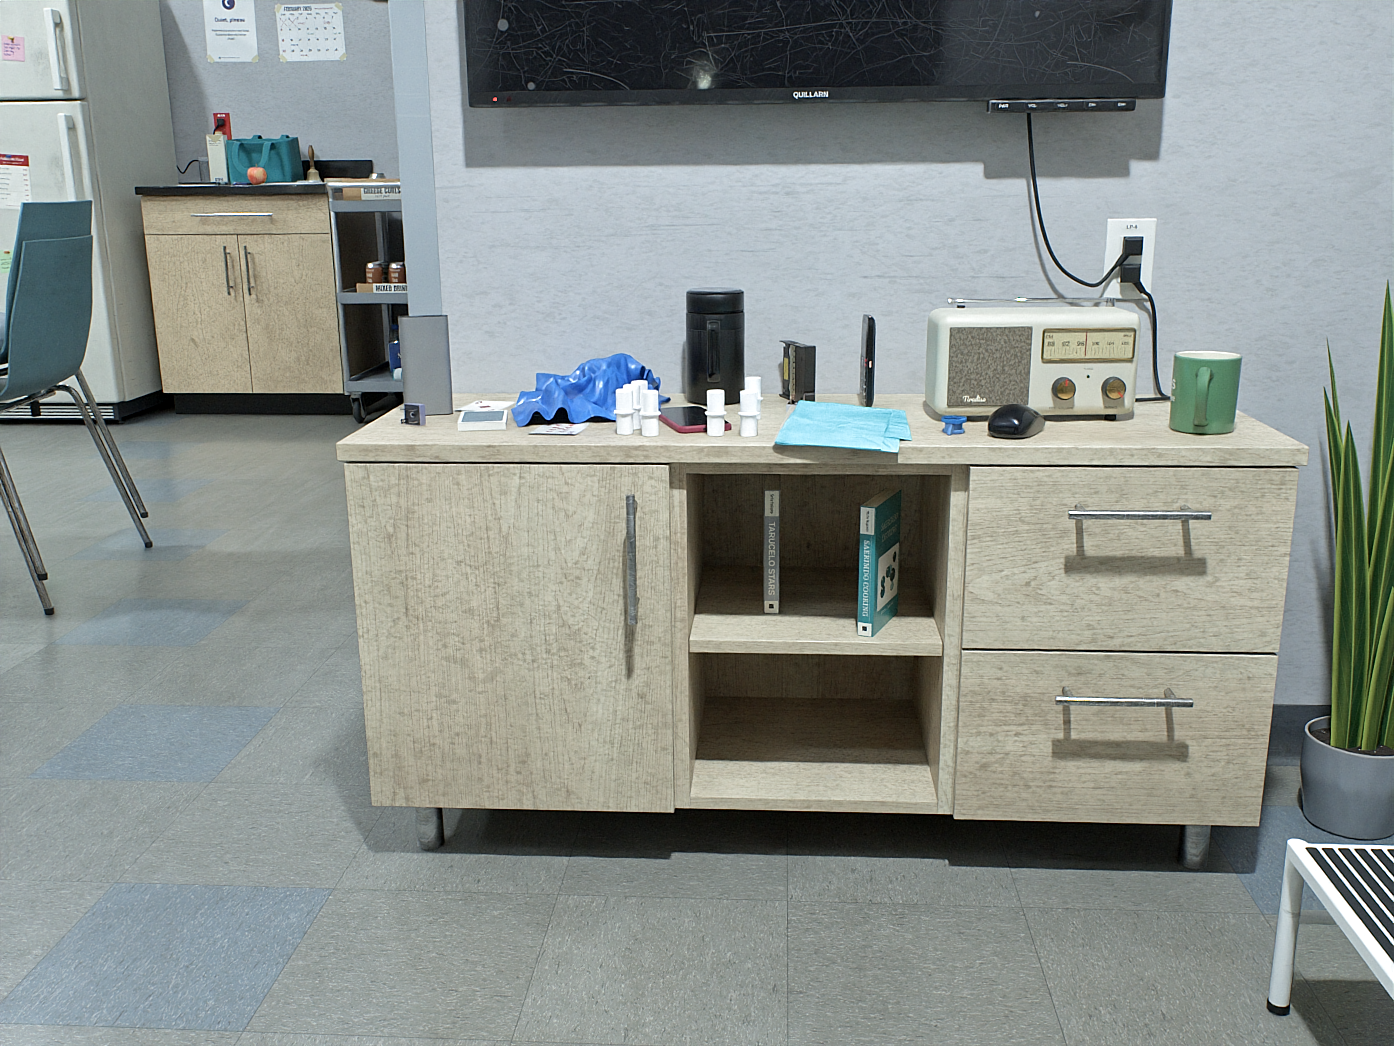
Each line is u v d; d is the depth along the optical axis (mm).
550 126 1917
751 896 1724
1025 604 1647
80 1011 1497
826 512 2019
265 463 4409
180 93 5503
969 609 1653
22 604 2952
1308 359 1932
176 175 5528
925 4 1770
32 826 1930
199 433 4949
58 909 1708
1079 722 1683
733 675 2100
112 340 5013
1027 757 1701
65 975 1566
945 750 1727
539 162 1931
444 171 1944
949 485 1651
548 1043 1434
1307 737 1882
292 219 5035
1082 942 1614
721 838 1876
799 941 1621
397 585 1696
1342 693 1843
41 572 2850
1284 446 1575
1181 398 1653
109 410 5096
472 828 1912
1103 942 1613
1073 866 1791
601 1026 1462
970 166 1893
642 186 1931
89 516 3728
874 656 2075
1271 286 1909
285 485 4087
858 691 2093
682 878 1770
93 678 2506
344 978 1555
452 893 1738
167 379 5235
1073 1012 1479
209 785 2056
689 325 1881
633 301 1976
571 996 1516
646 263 1960
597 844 1863
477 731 1743
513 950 1608
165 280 5130
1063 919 1664
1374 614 1800
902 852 1833
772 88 1812
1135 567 1625
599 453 1630
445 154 1937
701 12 1791
